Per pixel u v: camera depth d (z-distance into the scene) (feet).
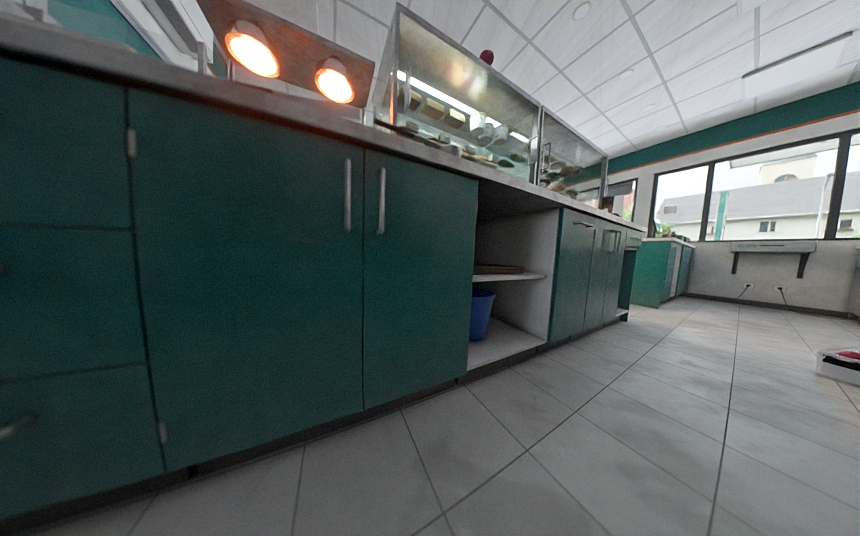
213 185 1.104
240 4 1.713
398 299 1.765
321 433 1.757
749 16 4.625
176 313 1.079
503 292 4.077
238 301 1.215
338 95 2.432
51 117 0.795
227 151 1.118
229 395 1.234
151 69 0.894
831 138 6.398
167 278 1.048
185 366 1.117
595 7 4.887
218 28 1.899
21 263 0.795
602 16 5.072
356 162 1.476
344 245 1.496
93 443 0.950
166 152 0.996
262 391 1.323
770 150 7.582
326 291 1.466
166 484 1.261
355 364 1.630
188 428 1.145
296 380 1.422
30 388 0.833
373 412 1.994
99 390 0.951
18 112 0.747
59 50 0.748
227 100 1.048
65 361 0.885
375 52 6.450
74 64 0.788
